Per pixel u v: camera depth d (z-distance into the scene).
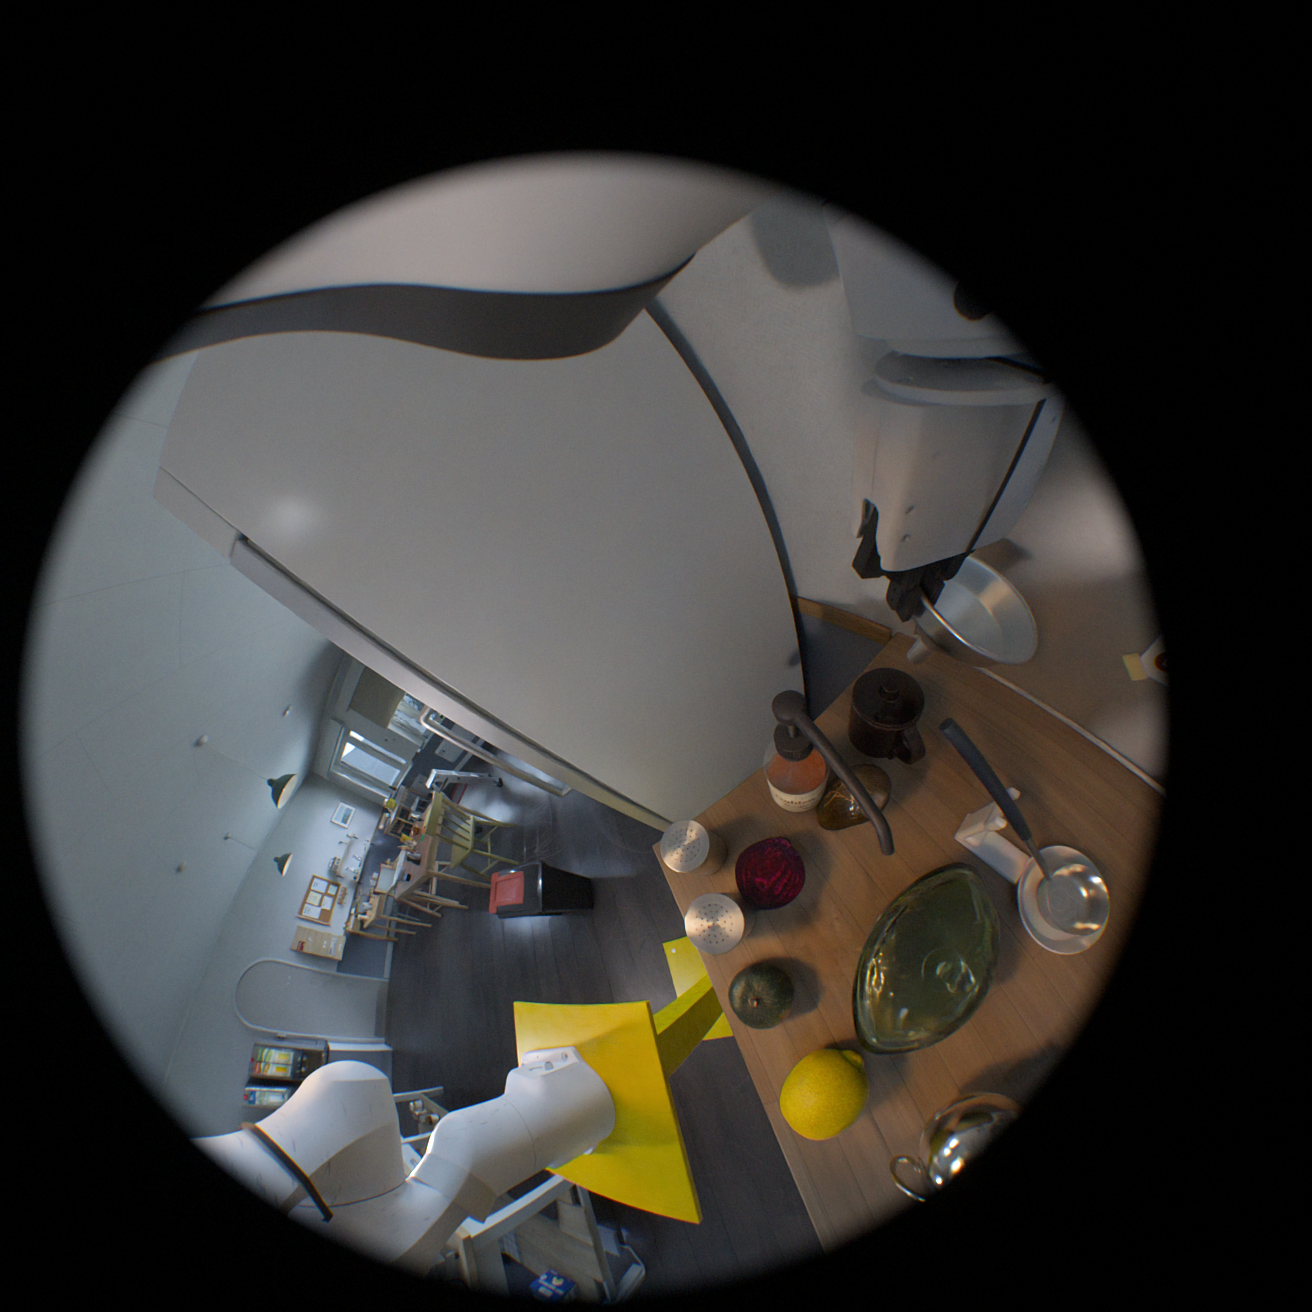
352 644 0.272
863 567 0.096
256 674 1.067
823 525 0.250
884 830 0.083
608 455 0.220
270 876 1.921
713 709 0.533
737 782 0.780
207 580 0.381
